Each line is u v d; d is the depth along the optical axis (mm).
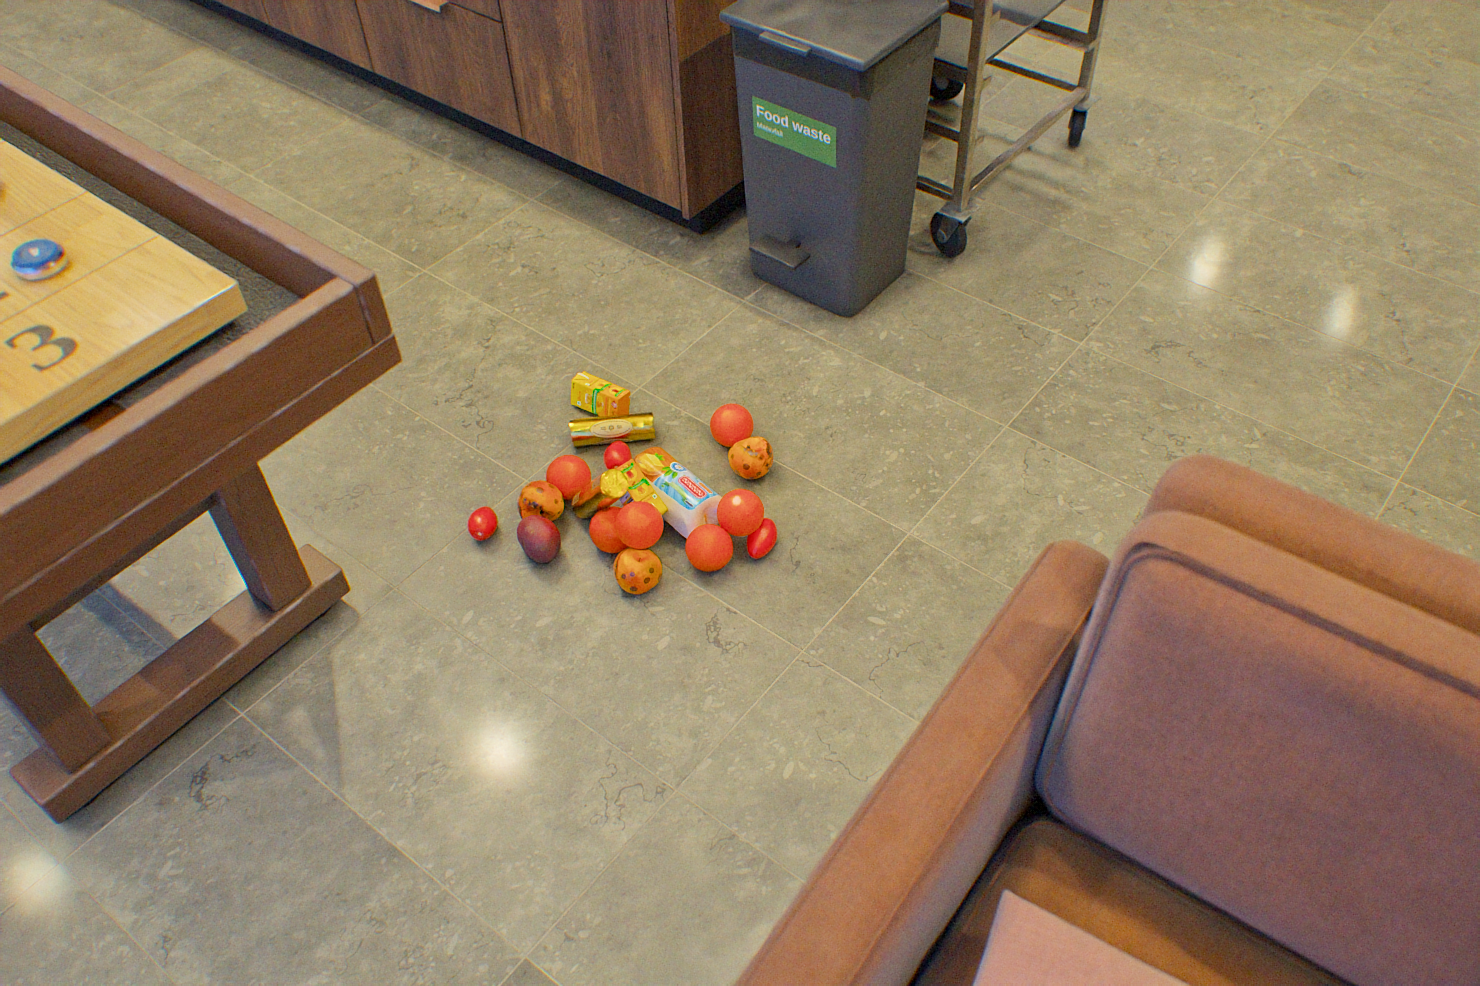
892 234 2434
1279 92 3015
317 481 2210
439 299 2553
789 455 2224
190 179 1412
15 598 1118
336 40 2983
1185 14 3292
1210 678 1051
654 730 1845
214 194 1390
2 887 1703
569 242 2675
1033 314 2472
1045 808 1414
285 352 1239
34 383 1199
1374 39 3177
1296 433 2230
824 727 1841
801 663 1920
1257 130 2904
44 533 1112
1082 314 2469
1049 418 2272
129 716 1779
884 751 1812
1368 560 1066
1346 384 2313
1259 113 2953
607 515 2040
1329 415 2258
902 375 2361
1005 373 2357
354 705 1889
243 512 1754
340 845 1732
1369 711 982
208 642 1864
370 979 1604
